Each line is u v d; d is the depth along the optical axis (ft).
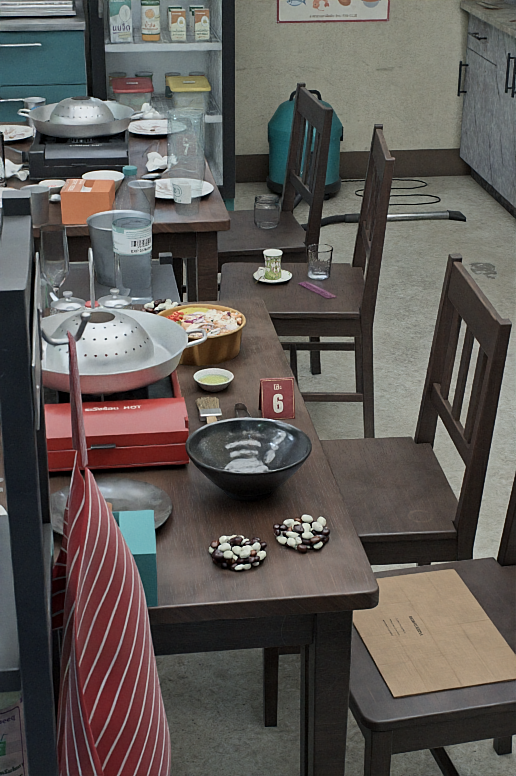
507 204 20.422
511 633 7.699
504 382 14.599
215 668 9.860
